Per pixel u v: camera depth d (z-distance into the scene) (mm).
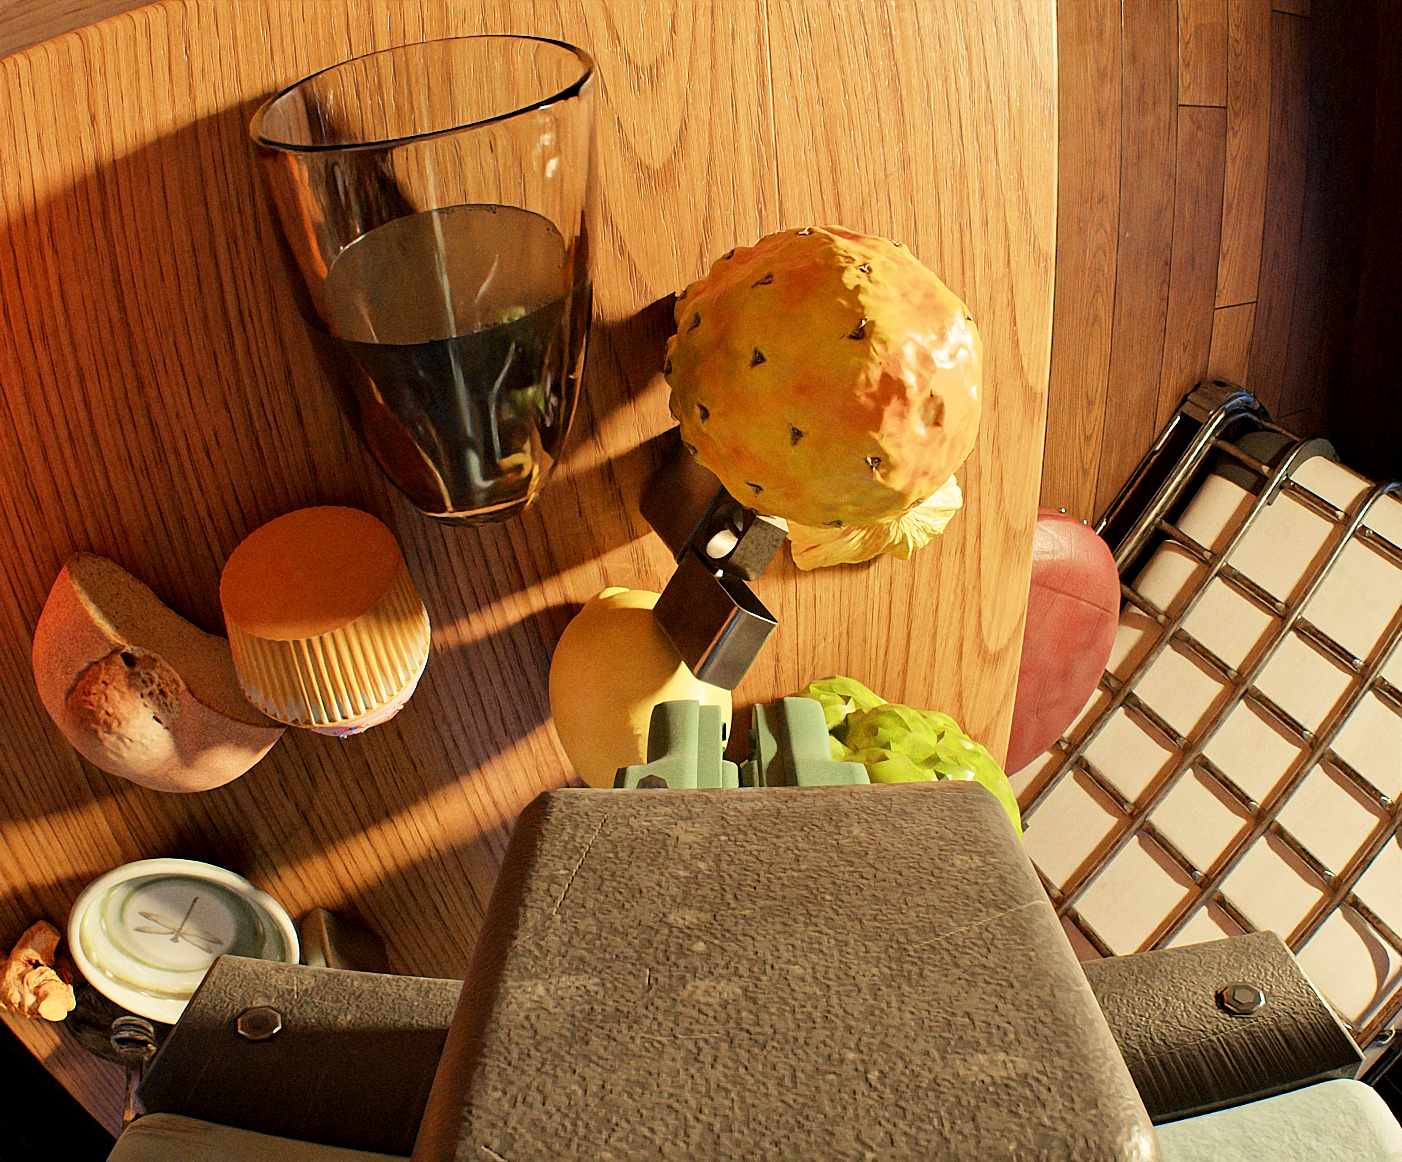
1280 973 68
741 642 283
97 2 217
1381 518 1592
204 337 254
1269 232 1907
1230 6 1584
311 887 359
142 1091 57
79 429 248
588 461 325
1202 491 1947
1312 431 2308
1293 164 1847
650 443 331
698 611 292
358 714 264
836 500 240
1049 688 1005
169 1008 334
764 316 231
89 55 201
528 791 379
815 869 53
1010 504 412
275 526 274
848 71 294
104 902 308
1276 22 1645
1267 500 1771
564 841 57
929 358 225
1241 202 1831
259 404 271
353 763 341
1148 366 1929
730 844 56
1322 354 2185
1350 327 2194
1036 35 312
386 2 231
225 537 284
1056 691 1013
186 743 264
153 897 320
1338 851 1417
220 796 324
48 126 205
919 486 240
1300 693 1594
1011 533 420
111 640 242
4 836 291
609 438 324
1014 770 1050
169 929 329
